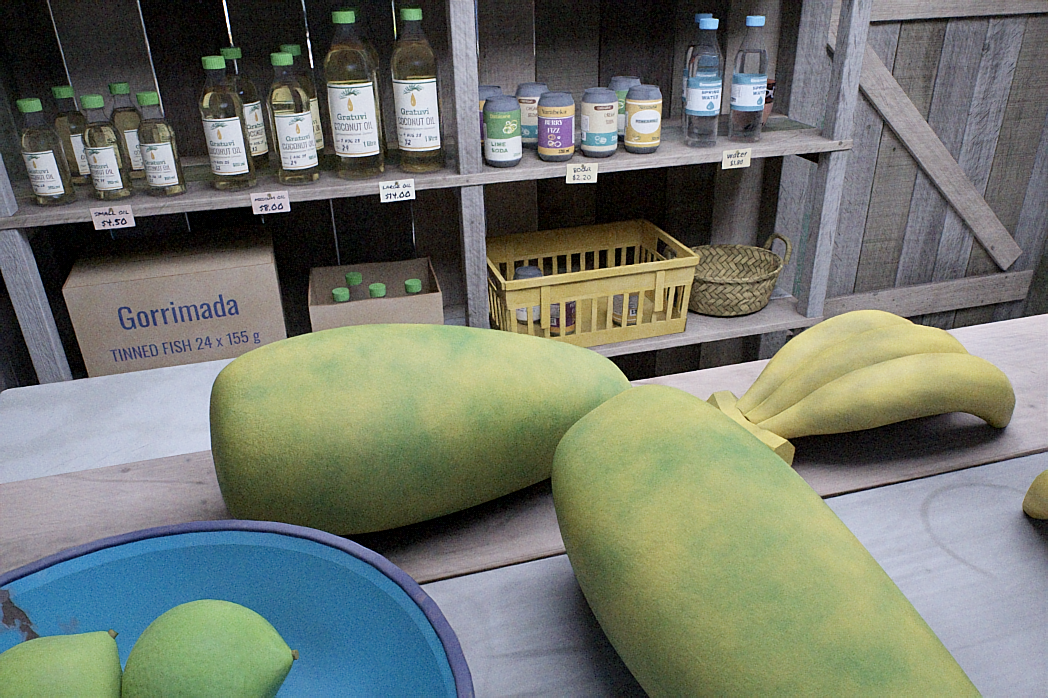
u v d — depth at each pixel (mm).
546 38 1715
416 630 269
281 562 304
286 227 1737
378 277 1728
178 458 470
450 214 1826
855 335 468
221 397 356
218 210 1683
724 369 554
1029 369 545
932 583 367
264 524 308
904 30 1966
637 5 1738
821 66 1835
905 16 1926
